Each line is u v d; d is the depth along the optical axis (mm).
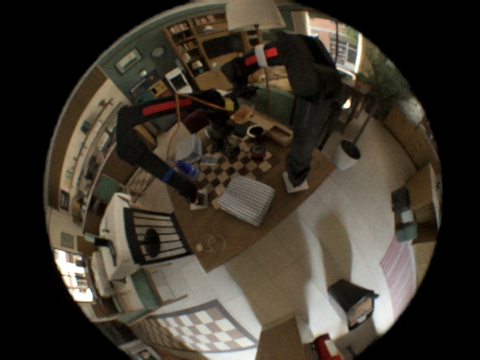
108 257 565
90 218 1381
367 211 861
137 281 692
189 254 712
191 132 1250
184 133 1975
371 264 634
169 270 1152
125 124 117
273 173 479
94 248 1472
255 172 498
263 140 527
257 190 397
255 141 519
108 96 657
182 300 977
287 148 504
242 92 331
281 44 63
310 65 70
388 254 552
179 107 199
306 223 1030
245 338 661
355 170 1043
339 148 913
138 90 1026
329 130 580
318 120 164
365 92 493
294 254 960
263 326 700
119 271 550
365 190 937
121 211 799
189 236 469
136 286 670
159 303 602
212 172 549
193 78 1577
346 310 305
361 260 712
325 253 882
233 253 409
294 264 927
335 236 907
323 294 721
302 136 214
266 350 322
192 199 413
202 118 1182
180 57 1012
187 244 753
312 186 423
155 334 666
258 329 704
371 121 1169
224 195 424
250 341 628
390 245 579
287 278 892
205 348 591
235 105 319
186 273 1103
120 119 103
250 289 925
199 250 429
